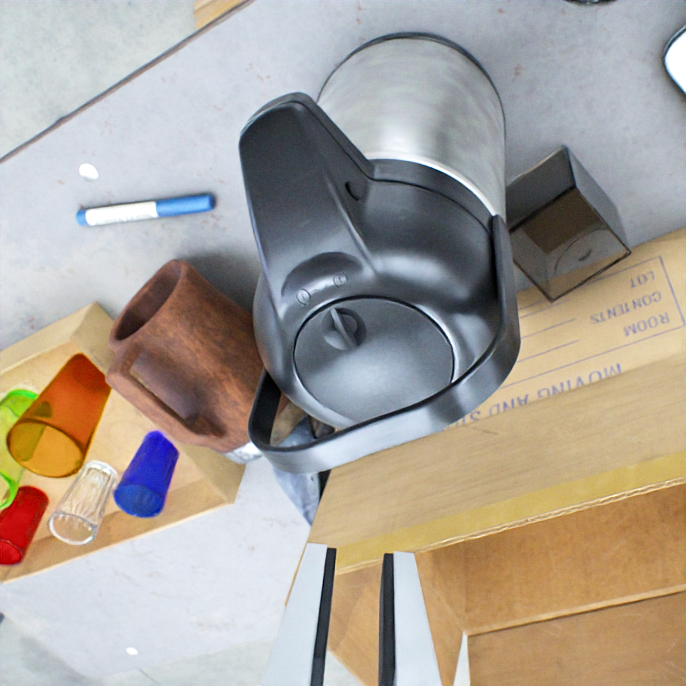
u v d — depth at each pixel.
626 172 0.654
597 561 0.798
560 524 0.858
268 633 1.157
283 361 0.412
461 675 2.533
